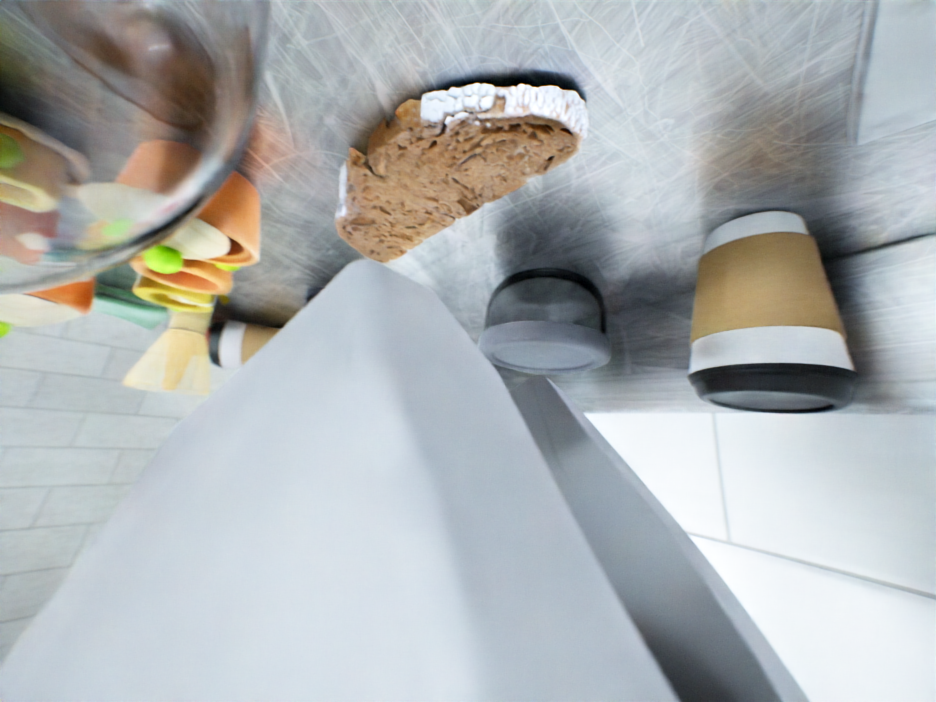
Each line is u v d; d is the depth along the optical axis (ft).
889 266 0.889
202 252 0.793
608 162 0.715
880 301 0.883
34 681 0.183
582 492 0.278
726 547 1.027
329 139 0.731
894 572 0.853
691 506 1.095
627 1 0.500
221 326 1.775
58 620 0.200
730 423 1.072
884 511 0.873
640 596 0.245
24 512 4.066
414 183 0.741
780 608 0.946
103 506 4.325
